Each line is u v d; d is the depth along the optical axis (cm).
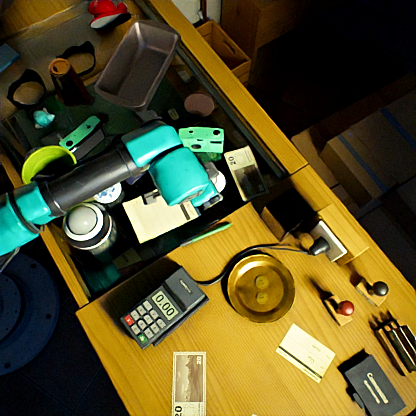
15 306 158.3
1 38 108.1
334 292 84.5
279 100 211.5
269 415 76.1
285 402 76.9
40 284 170.8
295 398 77.2
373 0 237.4
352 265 86.7
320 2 200.7
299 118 207.4
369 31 228.8
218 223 89.8
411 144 133.2
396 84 155.4
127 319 77.2
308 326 82.0
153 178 64.1
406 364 77.0
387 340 78.9
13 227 58.8
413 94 141.4
